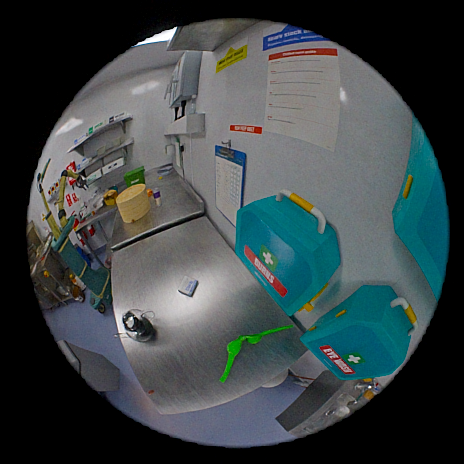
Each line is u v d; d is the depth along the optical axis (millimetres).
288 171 316
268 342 383
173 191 1076
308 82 127
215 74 308
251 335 400
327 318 251
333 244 233
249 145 390
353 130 129
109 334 707
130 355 242
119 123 729
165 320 411
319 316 357
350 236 226
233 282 571
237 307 490
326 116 158
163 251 658
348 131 139
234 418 304
